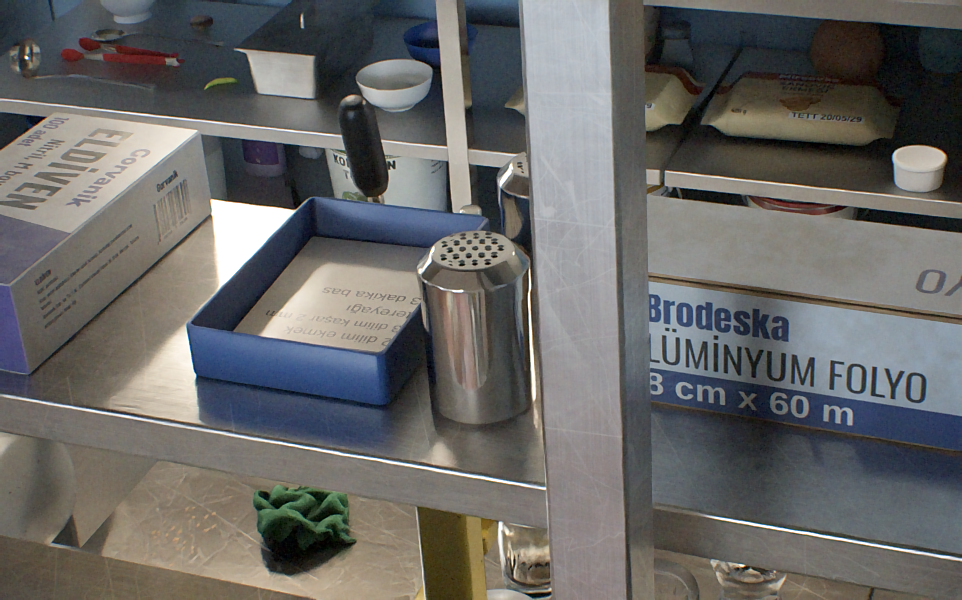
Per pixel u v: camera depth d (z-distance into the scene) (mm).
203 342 1048
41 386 1067
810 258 972
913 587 902
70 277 1100
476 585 1493
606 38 708
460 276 960
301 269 1148
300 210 1165
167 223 1192
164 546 1800
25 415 1065
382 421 1014
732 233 1001
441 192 3748
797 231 999
